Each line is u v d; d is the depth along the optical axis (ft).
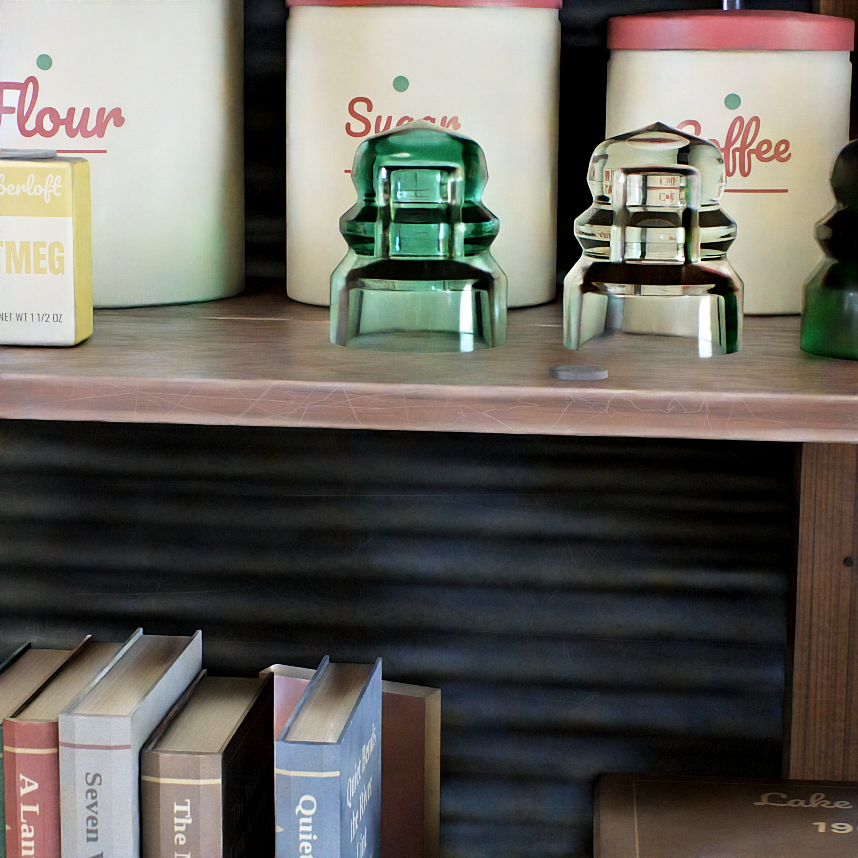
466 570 4.531
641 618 4.507
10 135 3.523
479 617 4.546
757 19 3.446
